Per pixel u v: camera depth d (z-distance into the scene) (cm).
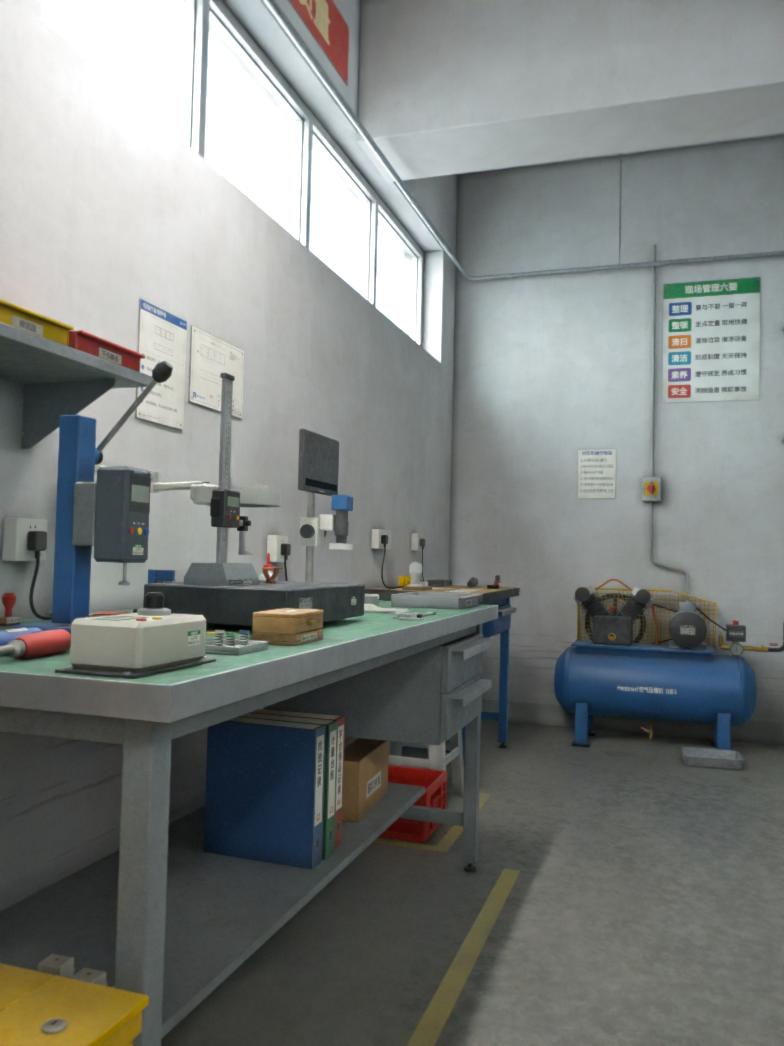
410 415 425.6
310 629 139.3
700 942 210.3
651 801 333.2
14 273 169.5
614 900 235.0
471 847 253.6
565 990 185.2
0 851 167.6
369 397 368.0
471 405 503.9
